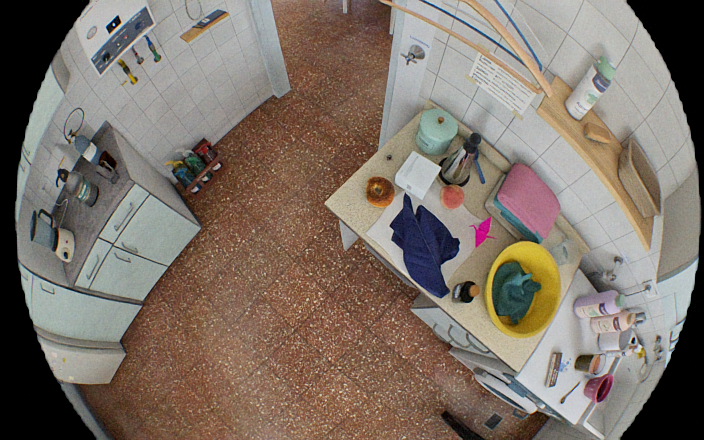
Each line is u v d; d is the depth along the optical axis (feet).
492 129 2.950
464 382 4.927
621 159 1.437
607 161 1.498
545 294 2.560
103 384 4.200
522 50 1.219
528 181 2.604
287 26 8.172
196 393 4.671
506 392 3.118
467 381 4.932
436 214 3.006
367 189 3.005
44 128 1.304
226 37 4.497
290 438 4.480
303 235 5.889
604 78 1.102
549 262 2.512
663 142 1.015
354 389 4.917
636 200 1.348
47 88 0.907
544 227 2.488
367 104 6.960
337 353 5.156
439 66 2.805
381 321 5.369
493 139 3.056
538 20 1.476
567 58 1.537
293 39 7.889
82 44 1.343
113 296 3.965
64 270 2.590
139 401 4.313
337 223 5.978
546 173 2.725
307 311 5.410
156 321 5.149
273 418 4.630
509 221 2.770
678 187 0.979
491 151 3.099
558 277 2.433
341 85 7.168
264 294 5.491
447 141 2.950
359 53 7.621
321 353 5.149
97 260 3.149
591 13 0.949
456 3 1.947
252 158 6.448
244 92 6.170
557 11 1.242
